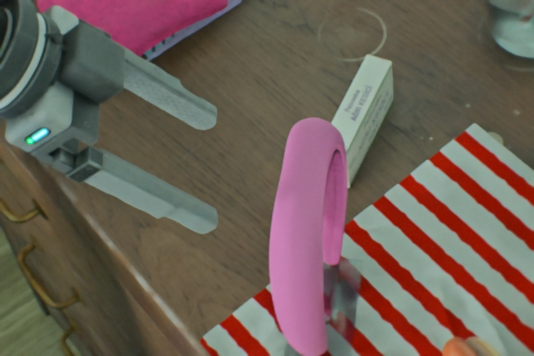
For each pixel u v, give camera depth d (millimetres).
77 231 1302
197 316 1025
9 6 773
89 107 782
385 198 1069
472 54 1145
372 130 1090
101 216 1088
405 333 997
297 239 856
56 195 1277
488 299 1007
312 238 859
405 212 1059
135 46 1146
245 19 1195
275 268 863
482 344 947
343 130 1051
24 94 756
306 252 857
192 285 1042
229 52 1175
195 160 1111
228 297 1032
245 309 1023
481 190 1062
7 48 809
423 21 1172
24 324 2032
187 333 1019
